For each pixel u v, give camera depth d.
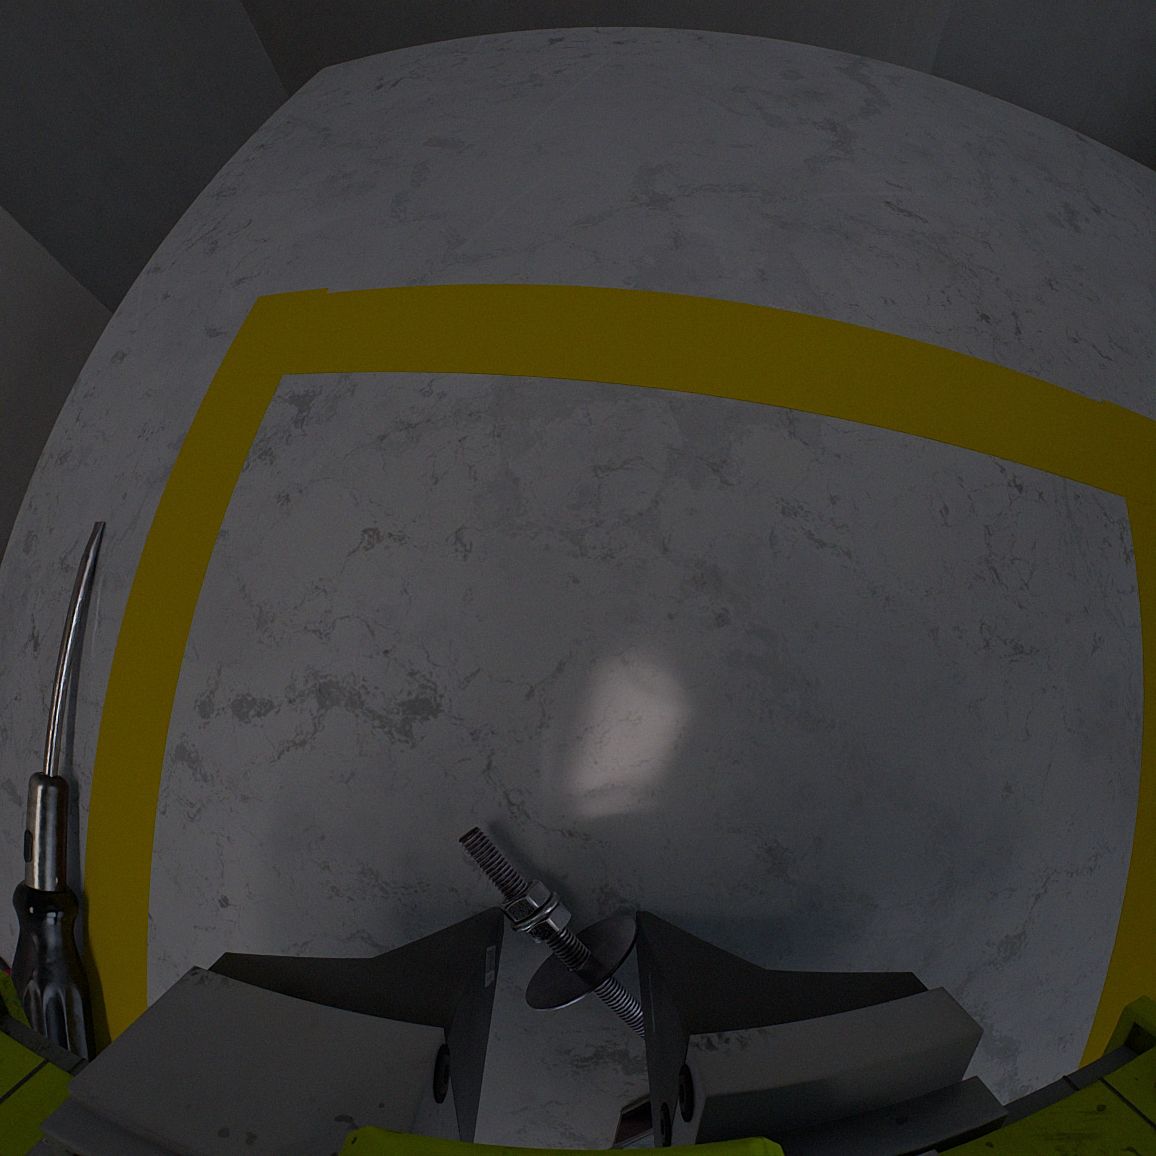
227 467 0.162
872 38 0.720
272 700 0.137
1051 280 0.155
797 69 0.211
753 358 0.152
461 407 0.156
